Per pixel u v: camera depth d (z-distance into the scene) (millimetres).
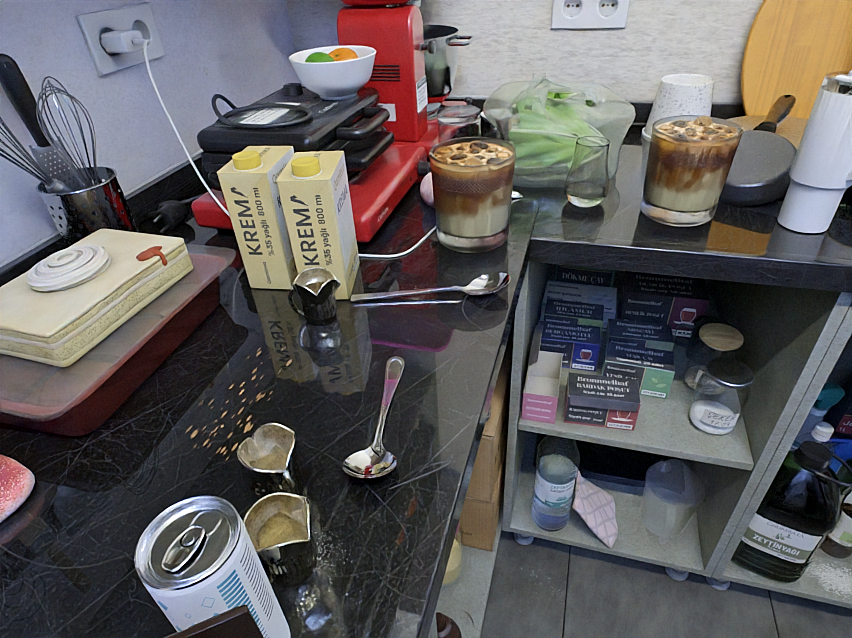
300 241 643
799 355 842
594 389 1030
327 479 467
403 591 385
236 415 535
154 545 280
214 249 823
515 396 1025
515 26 1171
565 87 1215
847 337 773
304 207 616
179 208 882
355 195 816
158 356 591
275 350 616
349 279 691
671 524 1267
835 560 1178
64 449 511
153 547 279
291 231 635
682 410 1076
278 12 1251
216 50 1067
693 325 1169
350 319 657
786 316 912
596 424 1050
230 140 759
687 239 773
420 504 442
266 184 629
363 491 455
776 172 822
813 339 801
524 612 1237
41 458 503
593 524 1198
